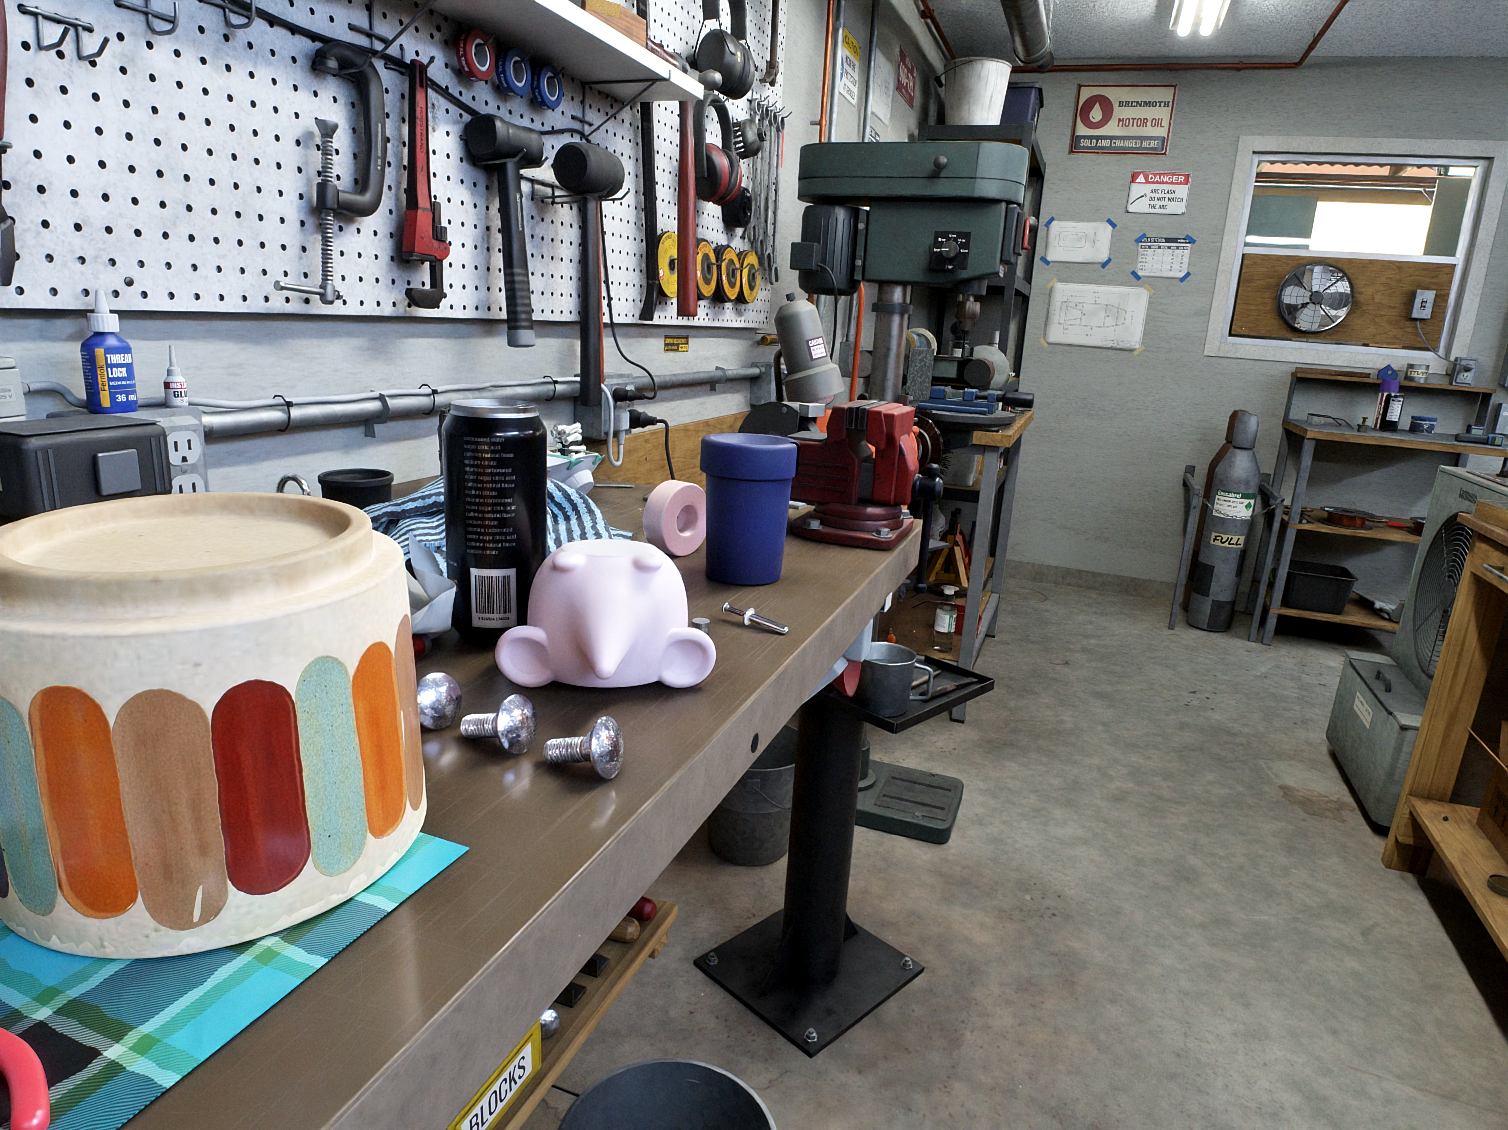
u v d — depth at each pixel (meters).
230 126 0.803
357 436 1.034
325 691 0.305
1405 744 2.140
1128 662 3.378
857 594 0.765
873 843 2.096
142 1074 0.247
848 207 1.914
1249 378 3.895
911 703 1.406
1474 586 1.890
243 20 0.790
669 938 1.732
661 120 1.541
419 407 1.076
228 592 0.284
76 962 0.287
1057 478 4.284
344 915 0.321
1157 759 2.597
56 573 0.269
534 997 0.336
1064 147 3.936
